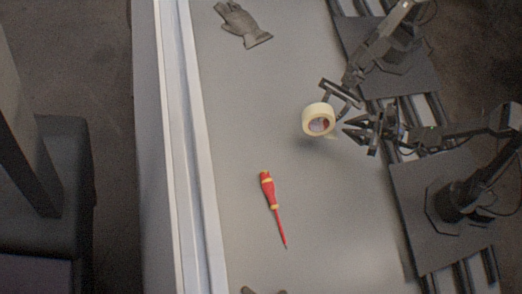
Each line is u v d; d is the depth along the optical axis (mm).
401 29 1346
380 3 1701
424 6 2874
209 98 1319
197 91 468
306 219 1035
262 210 1056
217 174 1133
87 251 931
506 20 2853
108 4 2634
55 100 2112
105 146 1954
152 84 575
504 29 2767
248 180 1122
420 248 903
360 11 1637
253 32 1520
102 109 2102
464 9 2898
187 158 418
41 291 682
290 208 1061
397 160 1134
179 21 545
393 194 1082
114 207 1735
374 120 1057
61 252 740
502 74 2411
